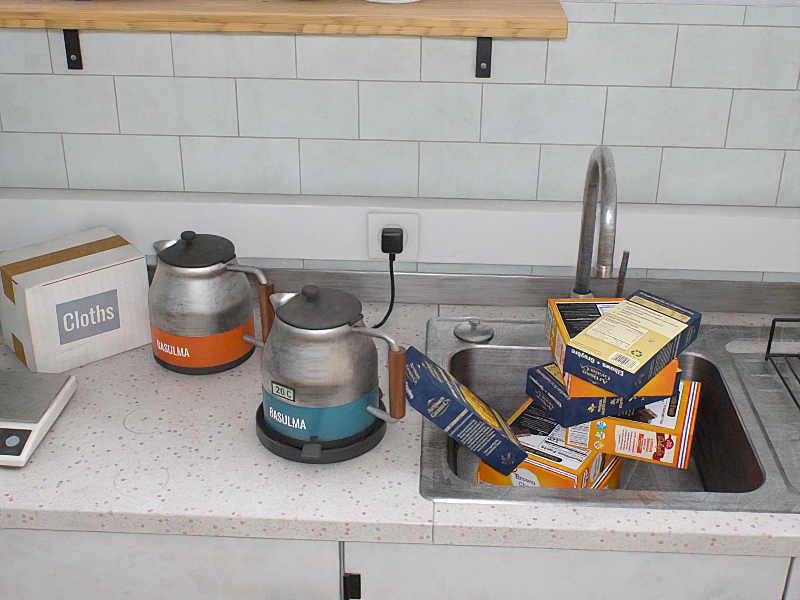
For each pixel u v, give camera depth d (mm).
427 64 1697
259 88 1727
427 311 1863
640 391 1522
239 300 1651
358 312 1438
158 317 1640
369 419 1486
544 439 1608
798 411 1596
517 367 1763
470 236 1778
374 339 1772
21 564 1443
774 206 1780
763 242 1759
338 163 1780
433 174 1782
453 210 1758
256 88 1728
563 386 1545
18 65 1727
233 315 1645
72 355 1667
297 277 1875
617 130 1733
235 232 1794
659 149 1744
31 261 1656
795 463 1478
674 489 1694
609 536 1347
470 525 1349
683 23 1649
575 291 1775
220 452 1483
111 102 1749
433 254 1796
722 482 1623
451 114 1733
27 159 1802
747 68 1677
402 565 1413
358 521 1355
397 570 1418
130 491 1403
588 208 1673
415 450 1492
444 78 1706
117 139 1778
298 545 1406
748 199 1777
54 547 1426
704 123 1721
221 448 1492
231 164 1790
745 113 1710
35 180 1819
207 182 1806
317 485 1419
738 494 1405
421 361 1465
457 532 1355
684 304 1865
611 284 1854
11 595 1470
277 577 1433
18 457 1439
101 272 1646
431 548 1398
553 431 1627
